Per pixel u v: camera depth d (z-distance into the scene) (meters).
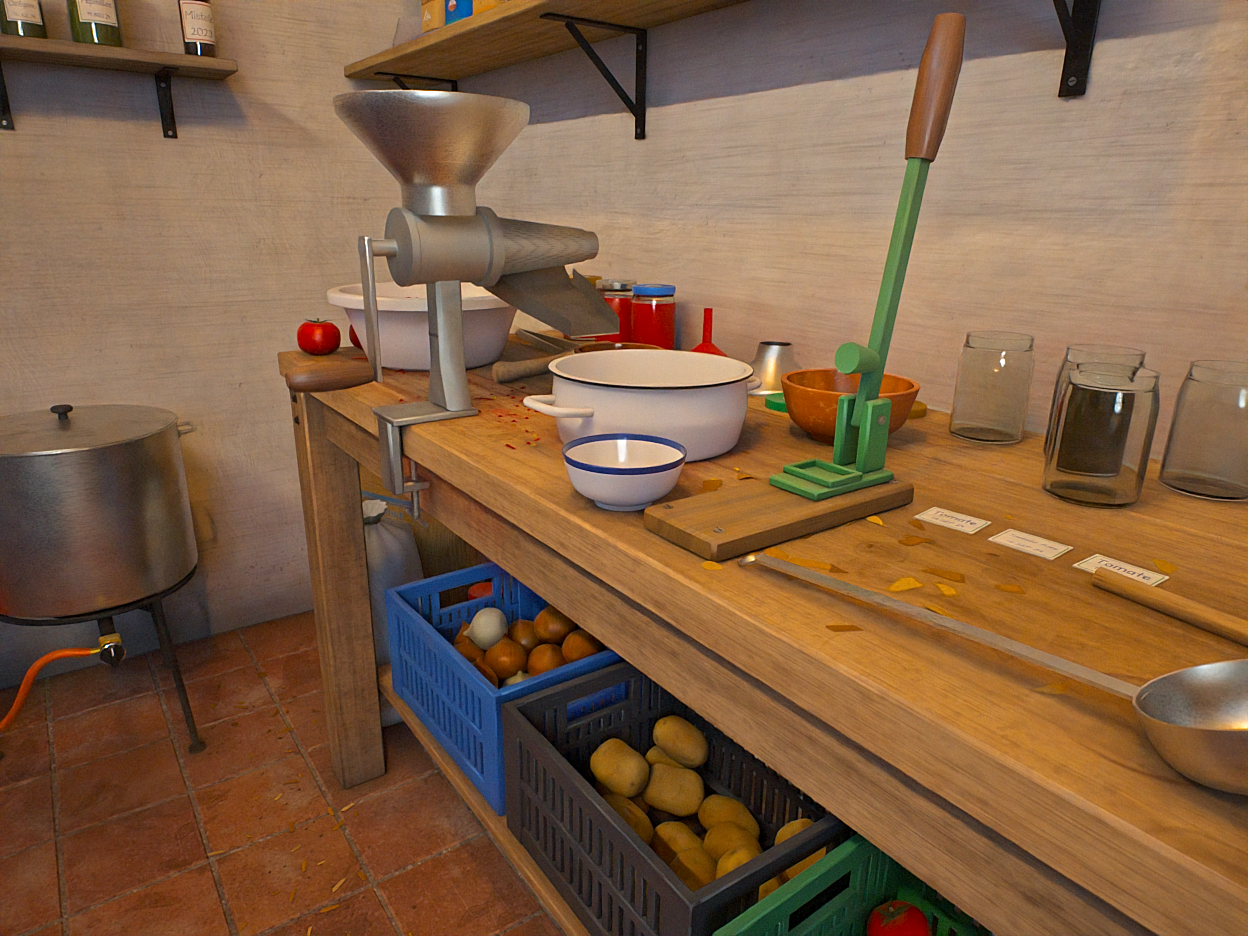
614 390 0.737
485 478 0.749
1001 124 0.892
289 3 1.792
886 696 0.406
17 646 1.802
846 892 0.874
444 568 1.922
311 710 1.742
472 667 1.167
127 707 1.745
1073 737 0.372
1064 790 0.339
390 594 1.384
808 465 0.671
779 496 0.628
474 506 0.875
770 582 0.523
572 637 1.368
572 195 1.591
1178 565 0.559
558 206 1.638
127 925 1.219
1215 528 0.627
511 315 1.220
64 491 1.379
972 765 0.371
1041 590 0.518
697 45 1.246
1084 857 0.334
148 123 1.699
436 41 1.467
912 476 0.740
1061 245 0.862
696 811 1.113
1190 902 0.303
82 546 1.415
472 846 1.378
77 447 1.376
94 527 1.418
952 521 0.629
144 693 1.796
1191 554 0.578
